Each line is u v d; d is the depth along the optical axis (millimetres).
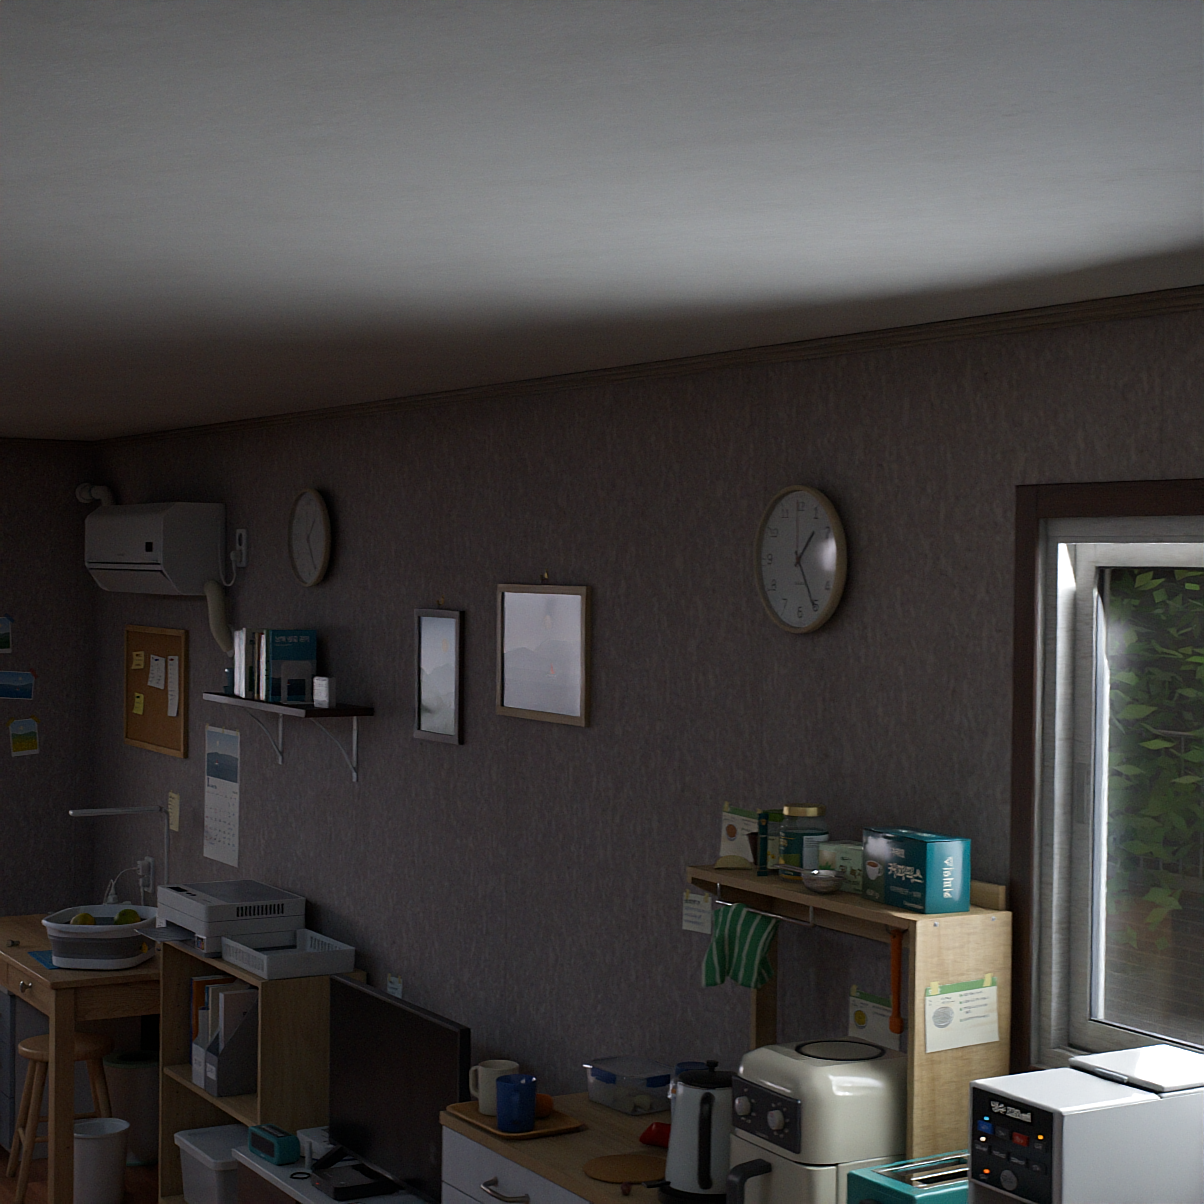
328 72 1869
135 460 7536
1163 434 3293
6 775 7782
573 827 4864
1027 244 2813
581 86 1912
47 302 3591
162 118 2073
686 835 4457
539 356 4429
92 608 7927
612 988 4716
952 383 3723
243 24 1704
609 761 4727
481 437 5256
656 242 2836
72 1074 6321
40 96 1981
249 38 1750
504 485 5152
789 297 3401
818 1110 3430
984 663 3651
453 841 5388
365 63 1833
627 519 4661
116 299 3537
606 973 4738
